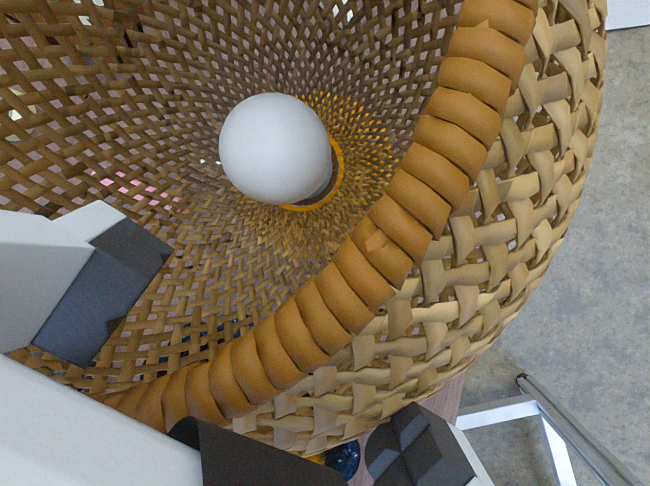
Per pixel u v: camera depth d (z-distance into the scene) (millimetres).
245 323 247
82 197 227
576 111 65
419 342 63
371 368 63
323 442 81
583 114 72
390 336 58
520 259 72
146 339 207
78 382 148
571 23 58
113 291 54
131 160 257
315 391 58
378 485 77
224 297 261
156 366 192
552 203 72
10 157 189
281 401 57
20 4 176
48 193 208
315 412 66
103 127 416
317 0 245
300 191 203
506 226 60
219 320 244
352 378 62
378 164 283
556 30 55
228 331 238
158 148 270
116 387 162
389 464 80
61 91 212
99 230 55
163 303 236
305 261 286
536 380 1005
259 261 287
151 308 227
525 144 56
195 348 217
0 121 183
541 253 76
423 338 63
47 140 210
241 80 283
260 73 282
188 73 266
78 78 416
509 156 53
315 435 73
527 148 57
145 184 265
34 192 200
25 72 192
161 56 251
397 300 53
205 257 275
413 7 376
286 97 195
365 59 262
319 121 202
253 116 185
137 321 213
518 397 956
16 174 191
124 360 184
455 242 53
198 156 288
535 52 52
